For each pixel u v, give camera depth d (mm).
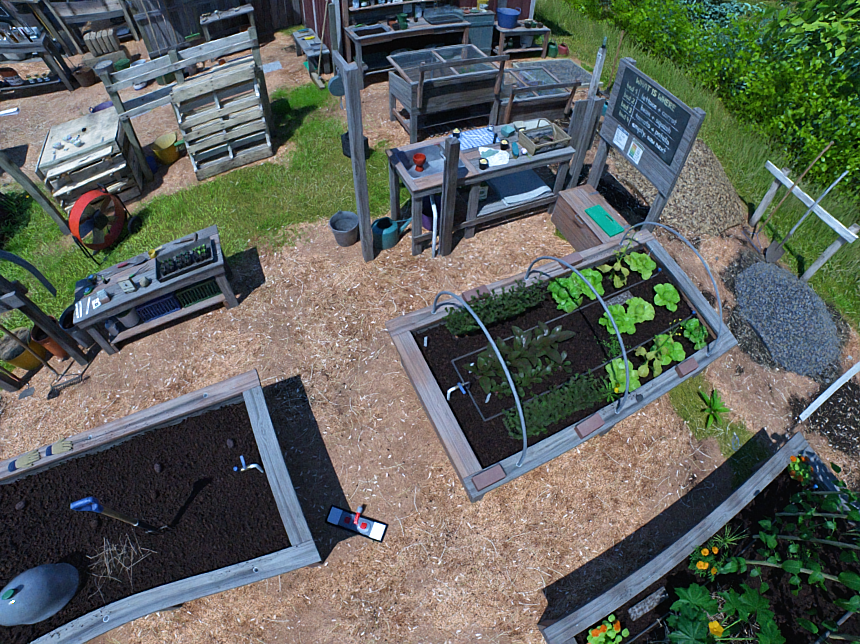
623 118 3825
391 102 5624
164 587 2193
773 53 6490
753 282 4398
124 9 7748
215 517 2608
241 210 4836
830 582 2349
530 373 3150
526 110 5771
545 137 4316
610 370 3230
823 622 2165
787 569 1854
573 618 2221
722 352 3295
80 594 2219
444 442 2869
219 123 4777
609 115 3989
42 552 2327
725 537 2495
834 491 2409
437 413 2980
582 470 3347
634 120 3706
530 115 5872
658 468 3342
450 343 3392
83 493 2542
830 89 5625
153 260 3612
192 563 2409
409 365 3173
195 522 2568
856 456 3324
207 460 2829
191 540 2493
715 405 3583
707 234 4932
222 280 3781
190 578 2248
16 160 5606
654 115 3454
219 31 7302
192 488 2683
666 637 2160
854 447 3374
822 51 5801
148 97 4388
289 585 2781
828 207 5165
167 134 5337
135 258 3583
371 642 2582
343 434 3472
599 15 9283
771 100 5965
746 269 4582
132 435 2821
